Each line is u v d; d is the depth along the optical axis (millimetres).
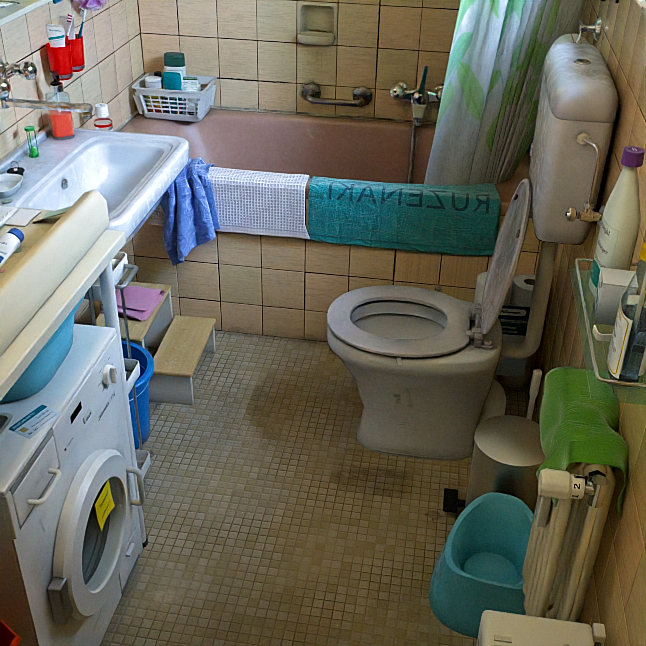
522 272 2848
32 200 2245
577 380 1646
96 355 1787
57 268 1601
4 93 2173
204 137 3385
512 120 2710
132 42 3262
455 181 2820
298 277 2994
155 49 3357
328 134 3358
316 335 3109
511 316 2735
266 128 3381
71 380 1711
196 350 2823
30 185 2298
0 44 2329
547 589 1647
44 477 1587
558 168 1960
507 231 2392
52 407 1637
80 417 1728
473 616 2034
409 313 2611
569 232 2046
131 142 2605
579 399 1598
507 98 2632
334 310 2491
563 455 1504
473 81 2595
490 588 1992
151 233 2994
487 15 2472
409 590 2170
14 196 2236
